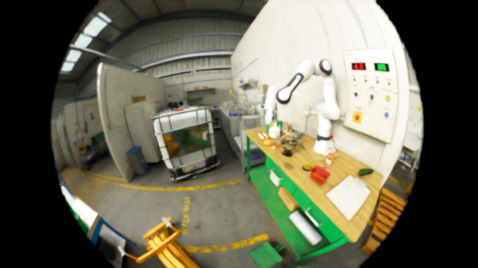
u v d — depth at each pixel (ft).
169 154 4.420
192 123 4.998
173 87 12.752
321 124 2.112
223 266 1.168
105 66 2.115
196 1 7.231
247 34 6.717
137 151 4.934
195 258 1.324
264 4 8.206
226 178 5.509
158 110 7.731
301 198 1.463
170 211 3.090
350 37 0.898
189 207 3.516
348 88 1.359
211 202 3.912
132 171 4.696
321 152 2.134
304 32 2.284
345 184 1.038
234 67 12.300
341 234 0.391
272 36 4.062
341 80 1.750
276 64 4.524
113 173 4.104
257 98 7.408
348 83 1.324
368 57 0.588
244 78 9.390
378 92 0.629
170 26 9.647
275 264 1.019
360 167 1.182
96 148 4.955
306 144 2.722
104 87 2.496
